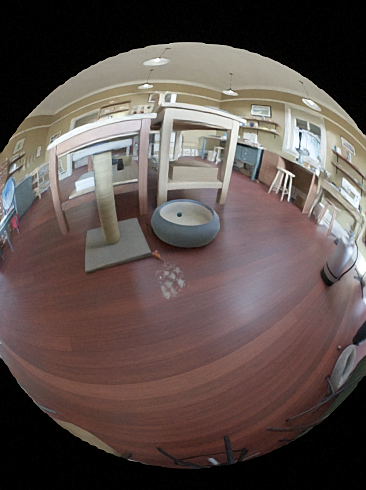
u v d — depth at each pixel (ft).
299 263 2.932
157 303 2.034
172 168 3.405
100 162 1.564
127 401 0.903
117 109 5.987
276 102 3.649
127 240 2.755
